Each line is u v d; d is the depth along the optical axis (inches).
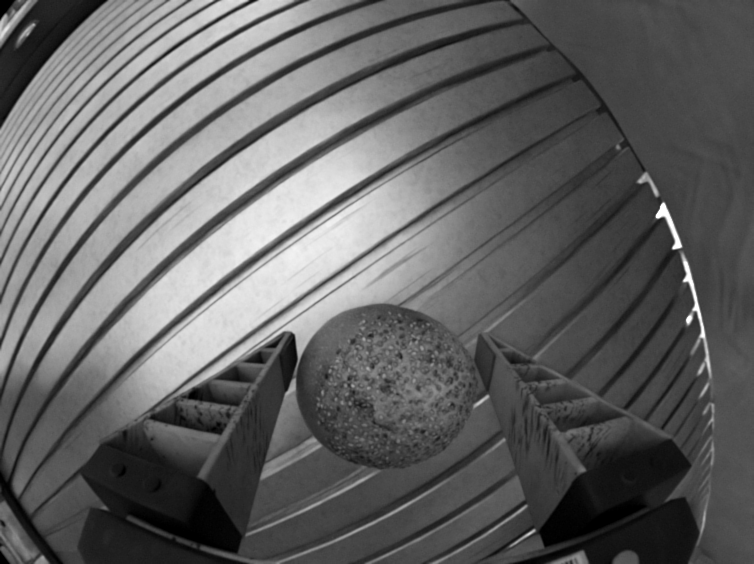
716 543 7.51
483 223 8.87
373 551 8.33
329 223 8.50
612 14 5.94
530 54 9.80
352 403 4.38
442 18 9.02
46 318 7.40
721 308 8.28
